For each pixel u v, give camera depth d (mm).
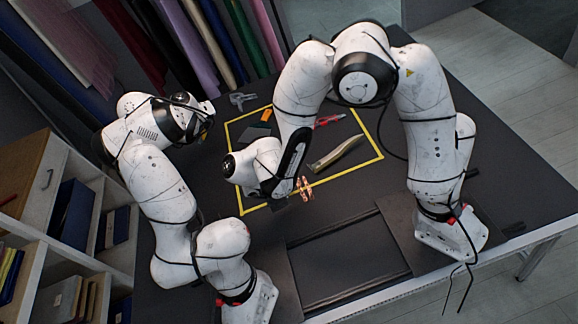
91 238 1835
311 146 1410
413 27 2897
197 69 2008
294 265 1098
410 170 743
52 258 1582
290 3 3933
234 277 851
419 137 689
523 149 1127
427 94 613
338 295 980
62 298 1410
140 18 1804
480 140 1197
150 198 690
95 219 1921
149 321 1118
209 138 1634
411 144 722
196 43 2122
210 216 1327
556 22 2492
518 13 2678
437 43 2725
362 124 1407
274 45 2087
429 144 687
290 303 998
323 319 972
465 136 753
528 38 2469
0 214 1200
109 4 1770
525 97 2143
